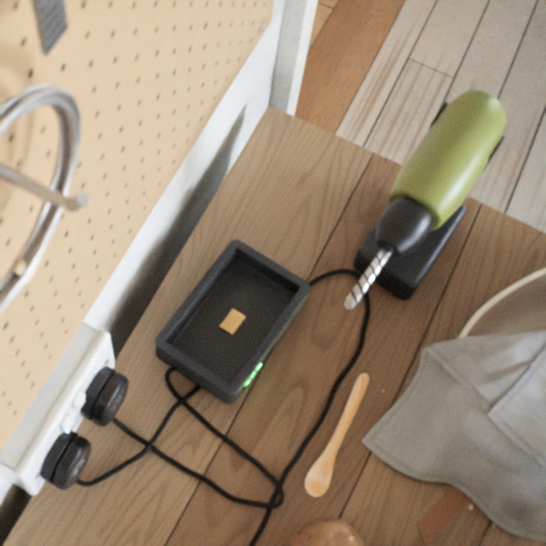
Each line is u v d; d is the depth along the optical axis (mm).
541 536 828
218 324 923
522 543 828
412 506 850
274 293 935
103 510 862
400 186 776
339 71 2167
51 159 533
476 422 818
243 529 848
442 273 956
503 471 818
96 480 870
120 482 873
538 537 827
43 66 466
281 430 889
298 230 986
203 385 894
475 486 842
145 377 919
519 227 977
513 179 2025
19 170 499
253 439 887
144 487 870
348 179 1011
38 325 652
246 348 910
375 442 877
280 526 848
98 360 793
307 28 1068
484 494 837
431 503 850
